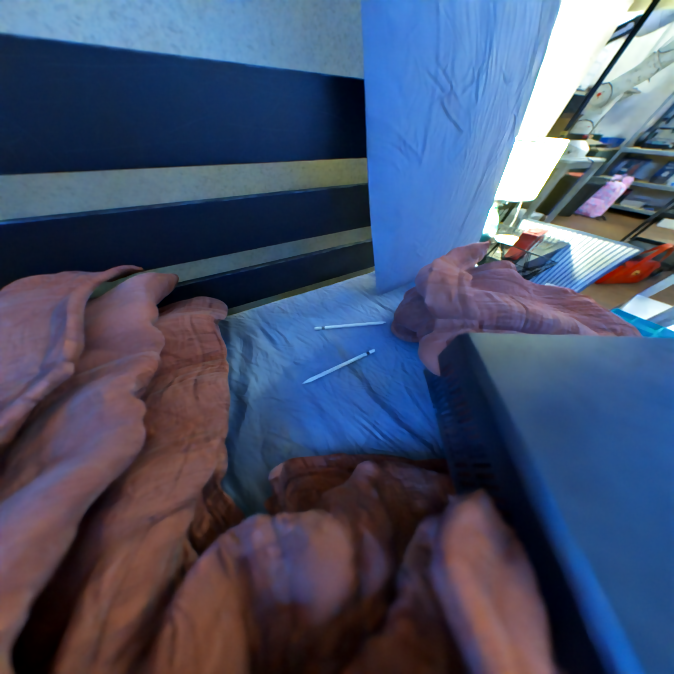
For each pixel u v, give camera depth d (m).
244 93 0.311
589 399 0.175
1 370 0.213
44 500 0.147
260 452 0.337
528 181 0.673
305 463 0.308
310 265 0.623
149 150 0.305
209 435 0.267
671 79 2.524
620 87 1.280
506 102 0.409
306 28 0.354
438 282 0.305
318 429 0.365
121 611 0.148
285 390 0.413
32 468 0.184
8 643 0.118
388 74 0.319
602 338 0.224
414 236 0.521
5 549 0.125
